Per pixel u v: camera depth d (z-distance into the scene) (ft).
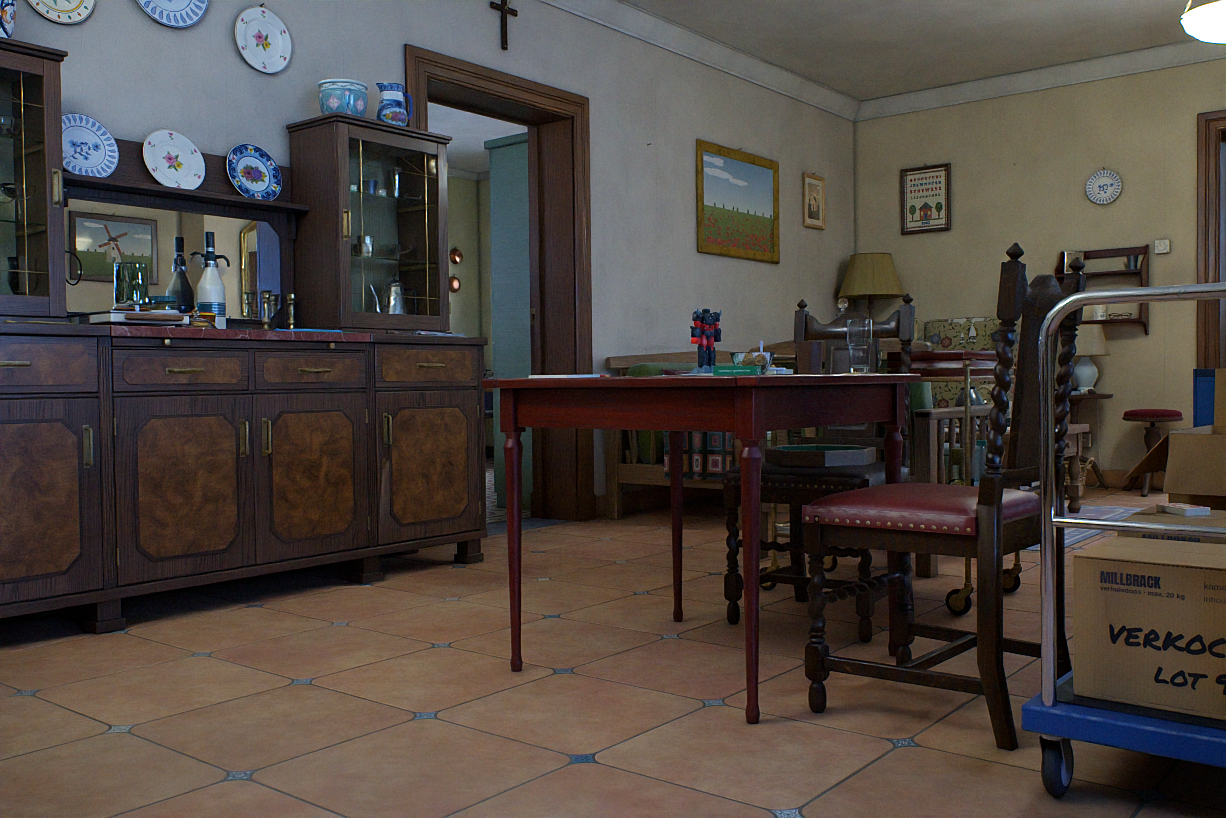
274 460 11.882
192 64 12.916
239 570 11.566
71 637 10.326
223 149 13.237
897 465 9.190
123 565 10.602
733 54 21.549
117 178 12.116
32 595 9.945
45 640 10.217
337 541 12.557
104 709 8.016
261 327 13.511
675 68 20.470
